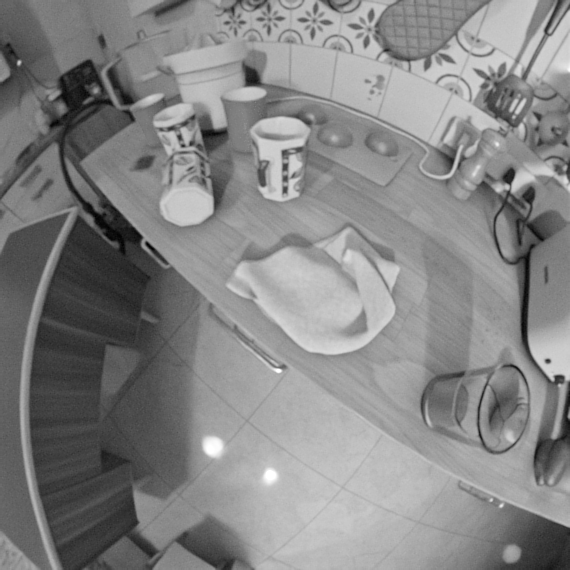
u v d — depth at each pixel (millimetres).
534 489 113
